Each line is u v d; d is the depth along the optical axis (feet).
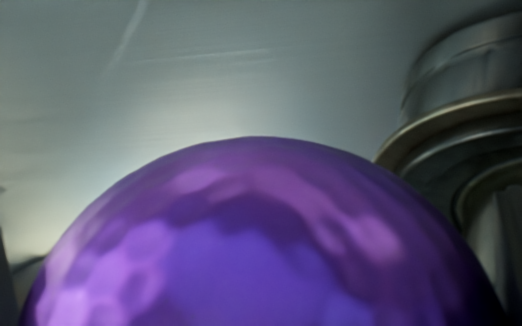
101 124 0.719
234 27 0.622
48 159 0.763
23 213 0.827
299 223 0.345
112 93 0.691
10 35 0.666
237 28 0.623
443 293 0.348
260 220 0.346
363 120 0.665
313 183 0.359
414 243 0.354
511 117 0.534
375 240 0.348
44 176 0.781
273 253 0.338
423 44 0.604
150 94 0.685
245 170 0.363
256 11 0.609
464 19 0.583
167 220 0.353
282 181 0.358
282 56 0.634
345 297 0.333
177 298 0.336
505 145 0.540
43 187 0.793
